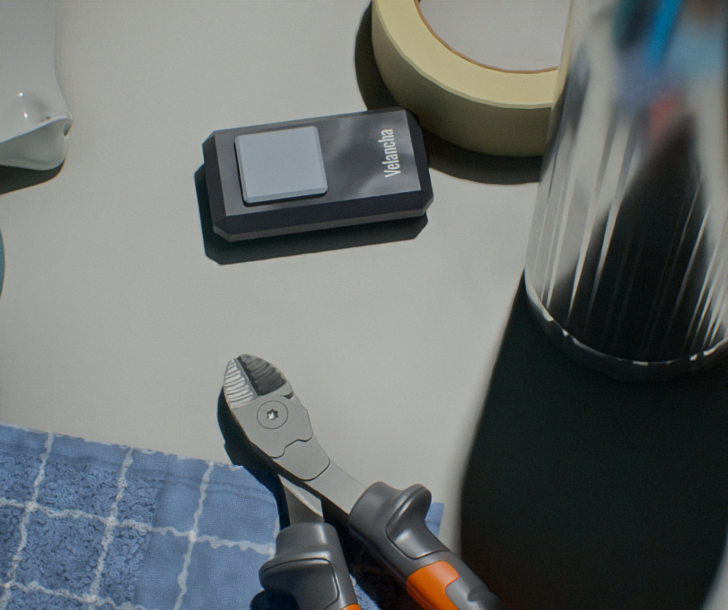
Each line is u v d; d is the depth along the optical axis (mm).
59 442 743
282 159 774
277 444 730
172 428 751
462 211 791
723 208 642
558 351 765
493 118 778
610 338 725
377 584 720
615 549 732
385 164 778
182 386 758
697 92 589
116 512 731
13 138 772
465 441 749
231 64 819
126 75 816
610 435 751
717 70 581
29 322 769
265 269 779
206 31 825
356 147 781
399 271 779
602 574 728
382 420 753
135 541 726
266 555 724
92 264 779
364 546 715
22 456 741
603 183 648
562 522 736
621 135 621
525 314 772
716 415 755
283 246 784
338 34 825
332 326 769
